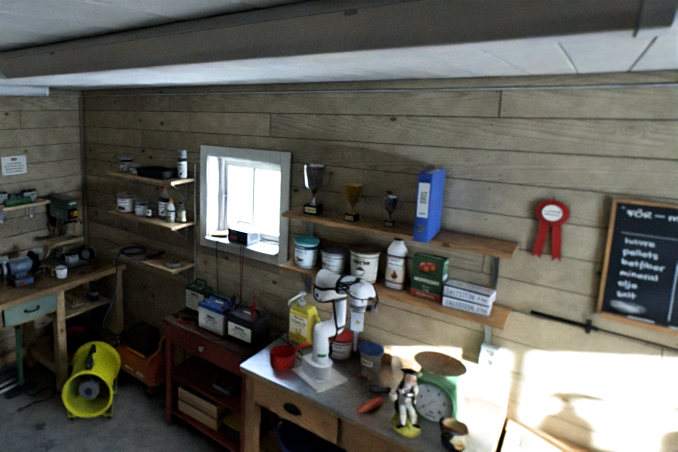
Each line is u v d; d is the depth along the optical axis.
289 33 0.608
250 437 2.489
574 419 1.942
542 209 1.913
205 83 2.811
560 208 1.872
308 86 2.576
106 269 3.730
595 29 0.414
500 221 2.036
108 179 3.954
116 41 0.838
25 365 3.918
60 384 3.538
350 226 2.289
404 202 2.309
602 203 1.798
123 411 3.333
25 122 3.696
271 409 2.352
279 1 0.585
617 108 1.739
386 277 2.287
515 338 2.049
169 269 3.233
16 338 3.486
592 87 1.773
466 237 2.074
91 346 3.363
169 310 3.618
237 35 0.664
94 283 3.907
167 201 3.329
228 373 3.133
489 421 2.004
